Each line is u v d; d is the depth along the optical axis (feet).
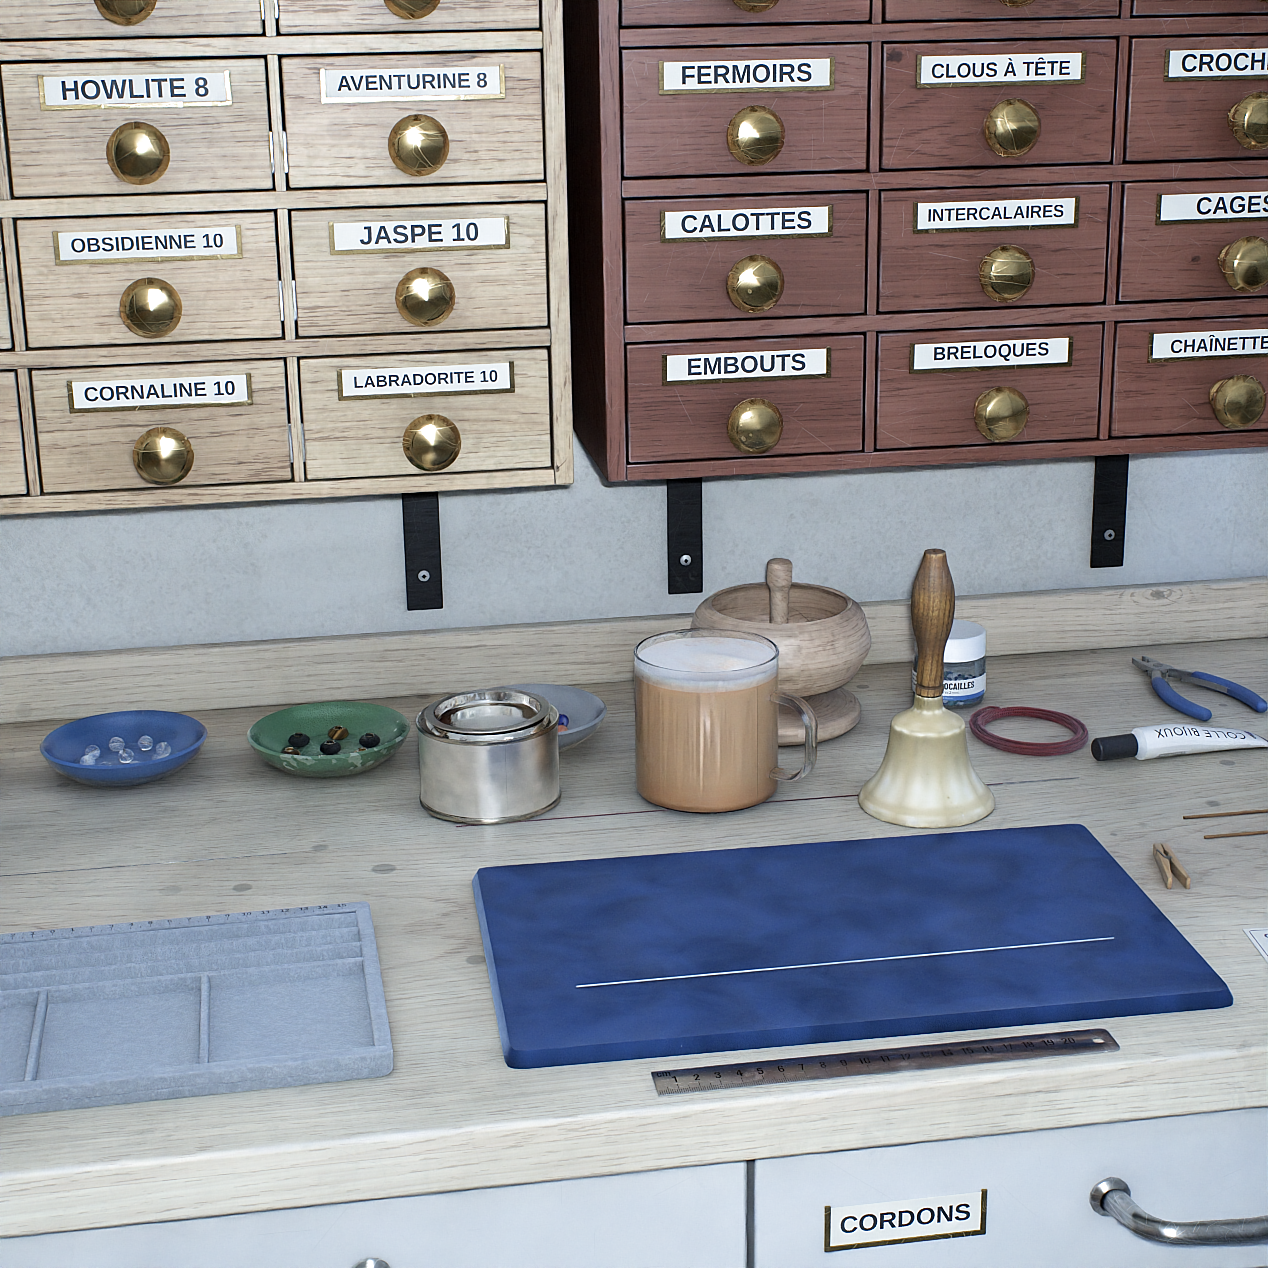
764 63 4.087
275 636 4.917
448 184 4.084
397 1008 3.494
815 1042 3.362
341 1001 3.482
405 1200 3.250
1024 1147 3.408
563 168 4.084
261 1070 3.240
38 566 4.779
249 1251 3.232
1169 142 4.267
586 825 4.212
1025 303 4.316
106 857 4.095
